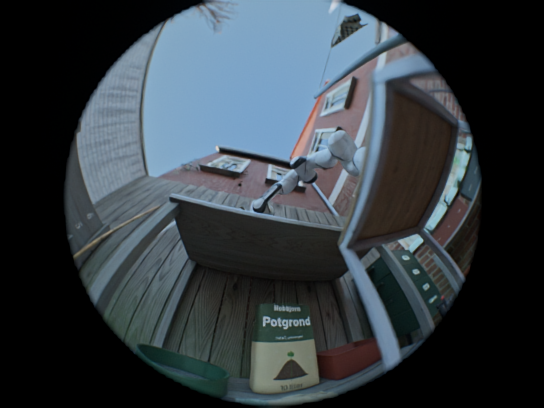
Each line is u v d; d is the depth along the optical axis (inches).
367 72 58.05
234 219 18.00
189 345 10.91
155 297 15.70
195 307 17.89
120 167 36.38
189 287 21.05
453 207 14.11
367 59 9.11
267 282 27.87
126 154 38.22
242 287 25.19
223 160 136.86
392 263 15.63
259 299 23.55
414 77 2.15
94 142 18.08
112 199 30.56
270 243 20.75
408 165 7.14
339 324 19.58
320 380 6.09
